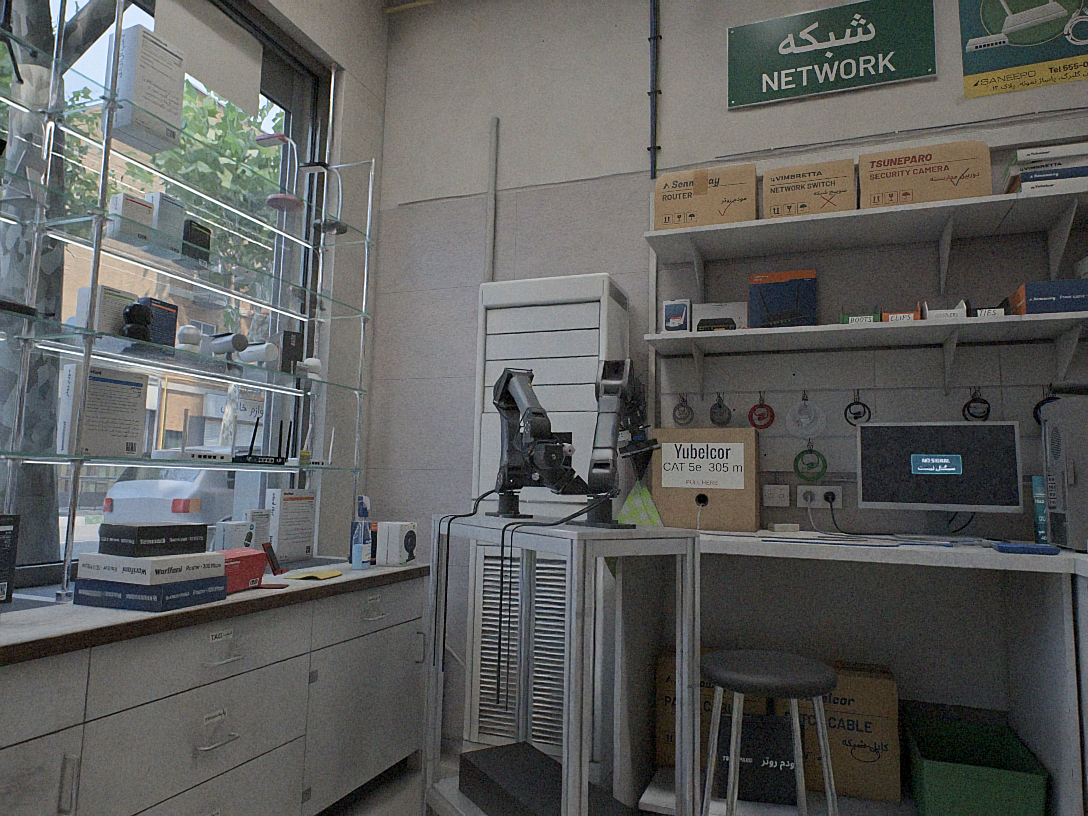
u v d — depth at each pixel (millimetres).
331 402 2924
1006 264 2349
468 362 3018
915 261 2447
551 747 2370
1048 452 1965
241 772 1758
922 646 2273
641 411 2168
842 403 2462
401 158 3262
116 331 1915
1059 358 2221
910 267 2450
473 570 2545
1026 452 2255
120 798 1456
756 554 1903
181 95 2086
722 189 2436
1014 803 1777
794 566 2433
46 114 1876
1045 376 2259
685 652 1644
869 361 2446
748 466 2351
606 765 2369
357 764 2193
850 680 2112
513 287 2613
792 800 2014
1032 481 2081
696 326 2583
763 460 2534
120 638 1439
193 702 1628
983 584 2233
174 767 1578
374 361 3188
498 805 1834
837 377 2477
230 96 2569
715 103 2764
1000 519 2276
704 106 2779
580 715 1486
